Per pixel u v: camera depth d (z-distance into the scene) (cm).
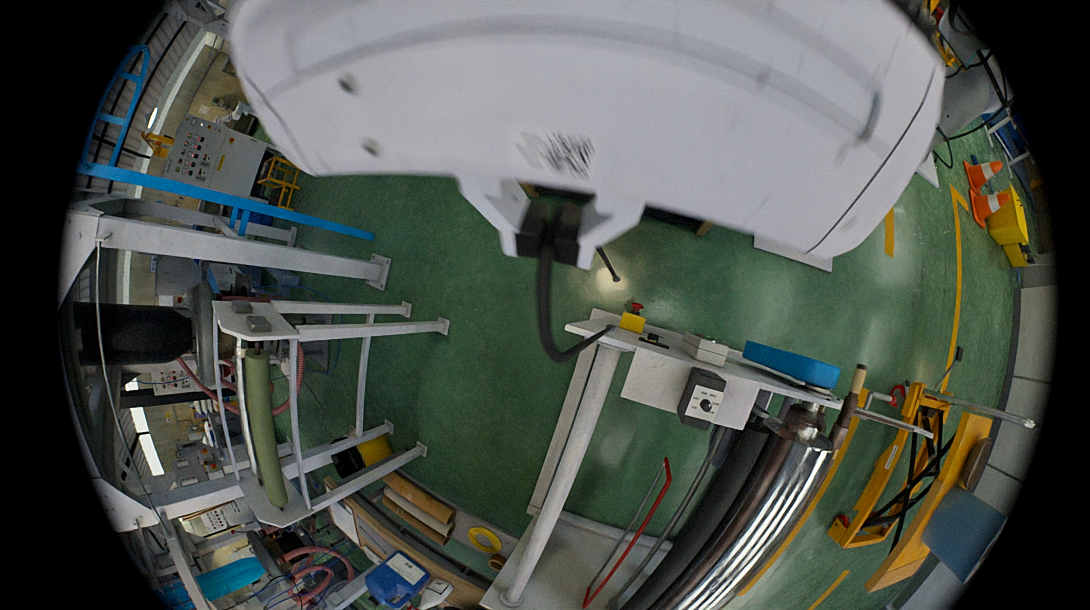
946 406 45.2
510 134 5.7
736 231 108.6
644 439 116.0
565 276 128.0
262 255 80.4
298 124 5.3
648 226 119.1
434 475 145.2
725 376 46.4
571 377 125.8
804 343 98.0
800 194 5.1
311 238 189.2
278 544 107.8
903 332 77.3
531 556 61.3
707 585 41.6
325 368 173.8
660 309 116.8
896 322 79.6
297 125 5.3
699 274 112.8
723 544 30.9
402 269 153.9
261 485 59.3
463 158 6.5
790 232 6.1
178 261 101.9
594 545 103.5
